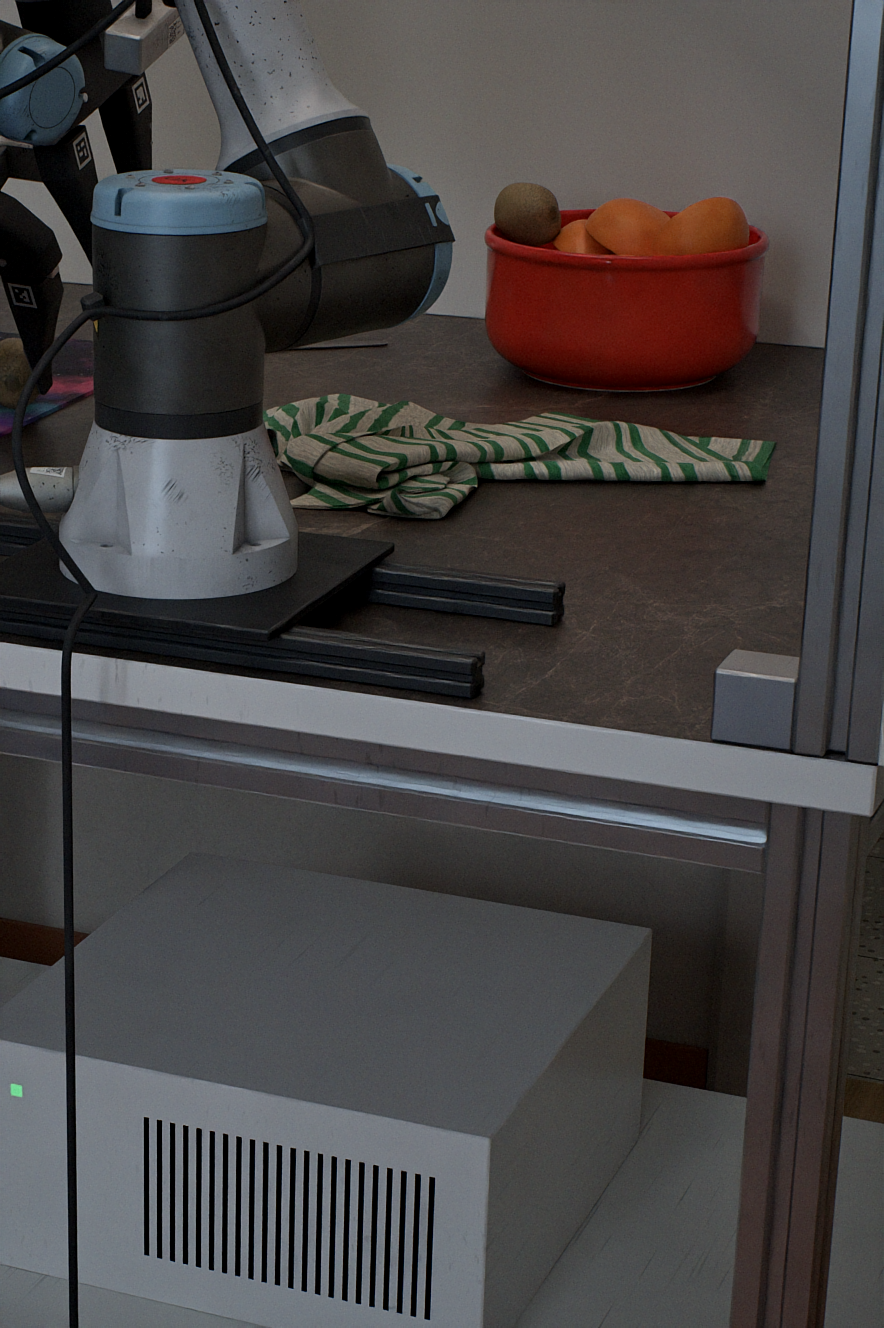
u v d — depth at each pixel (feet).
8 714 5.207
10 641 5.094
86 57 6.001
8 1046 6.833
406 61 7.538
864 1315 6.829
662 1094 7.901
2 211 6.257
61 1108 6.826
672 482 6.099
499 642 5.083
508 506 5.923
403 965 7.235
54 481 5.134
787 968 4.706
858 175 4.226
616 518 5.837
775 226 7.276
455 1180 6.439
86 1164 6.848
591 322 6.749
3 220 6.247
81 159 6.029
